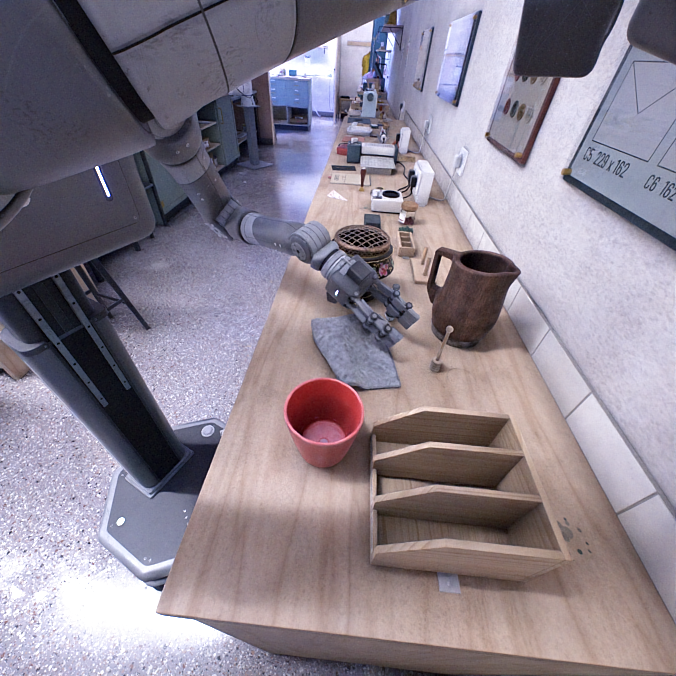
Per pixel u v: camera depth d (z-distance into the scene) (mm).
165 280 2370
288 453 465
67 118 102
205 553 369
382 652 466
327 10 118
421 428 443
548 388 582
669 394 374
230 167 4641
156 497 1001
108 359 705
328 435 480
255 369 583
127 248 2706
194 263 2573
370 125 2557
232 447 468
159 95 111
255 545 377
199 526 389
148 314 2067
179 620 979
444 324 624
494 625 334
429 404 543
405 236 1007
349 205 1235
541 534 331
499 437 432
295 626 326
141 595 1019
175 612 329
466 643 322
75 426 1449
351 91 8384
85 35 94
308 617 331
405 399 548
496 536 389
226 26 105
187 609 332
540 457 479
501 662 401
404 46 3498
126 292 2235
